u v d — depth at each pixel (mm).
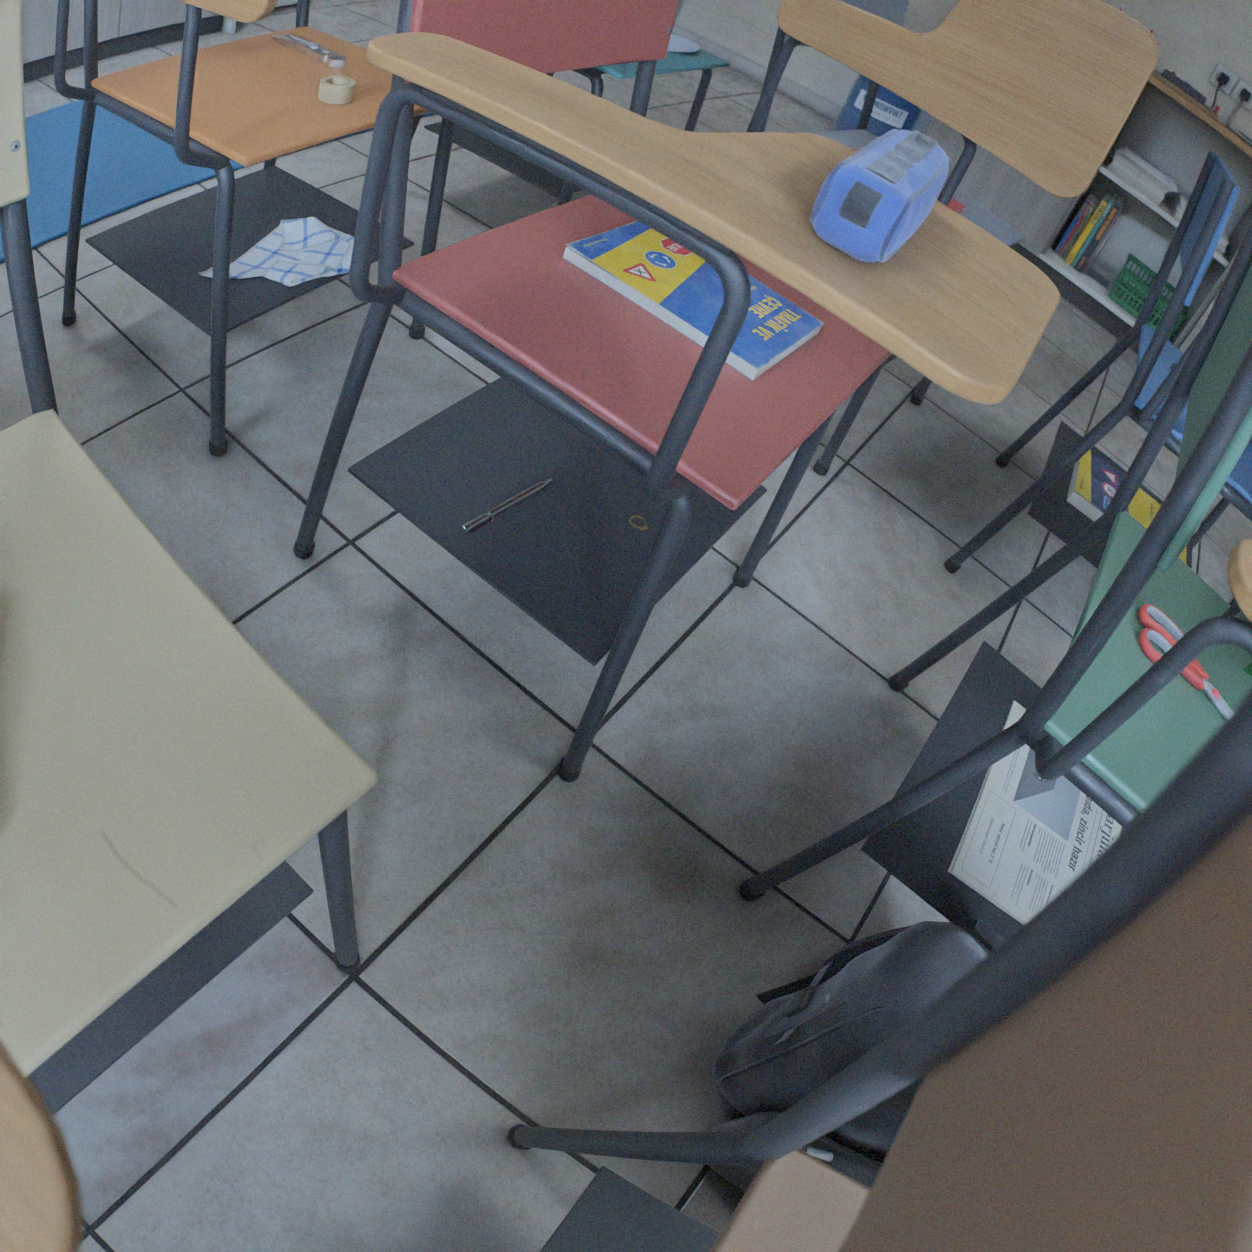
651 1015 883
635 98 970
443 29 639
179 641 489
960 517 1620
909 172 512
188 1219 598
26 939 351
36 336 518
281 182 1355
